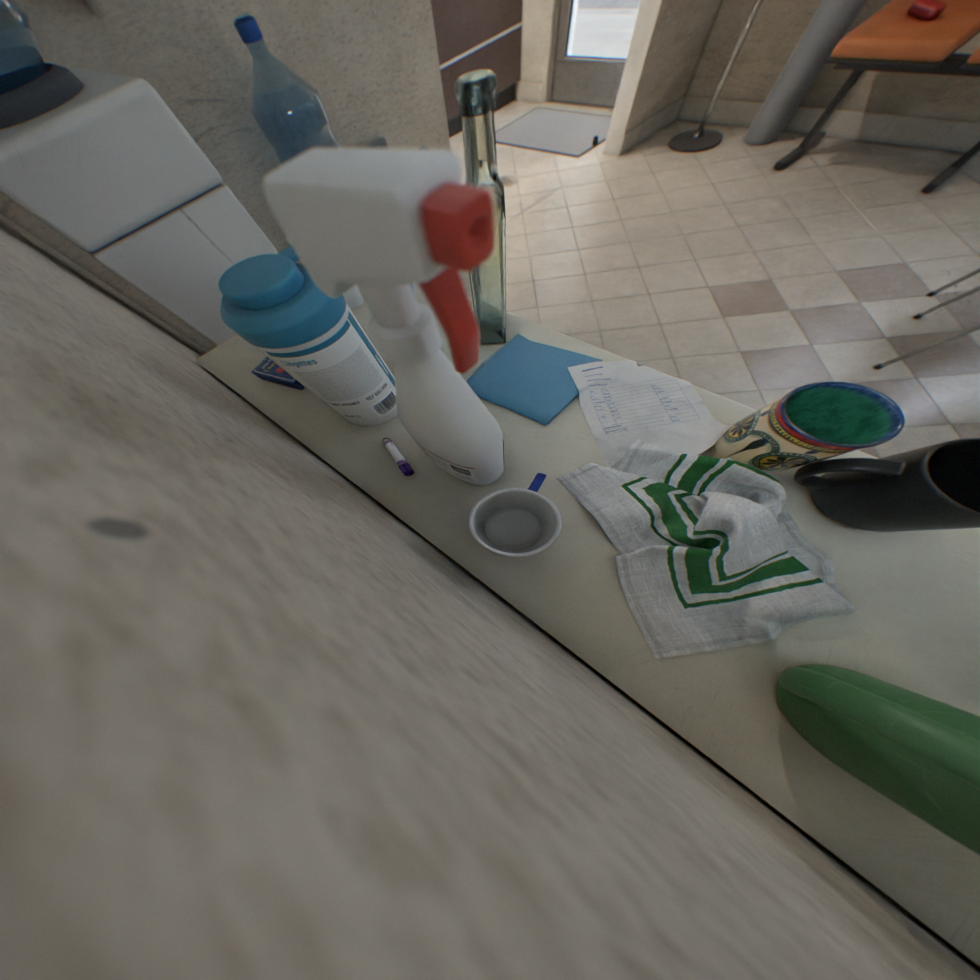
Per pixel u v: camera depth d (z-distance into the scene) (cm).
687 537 25.0
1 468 5.6
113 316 35.1
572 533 29.3
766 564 25.1
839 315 121.4
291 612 7.2
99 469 7.5
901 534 25.5
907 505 20.7
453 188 6.6
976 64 110.8
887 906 17.7
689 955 5.6
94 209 44.5
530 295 149.5
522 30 197.9
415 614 12.0
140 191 45.9
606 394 34.5
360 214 7.4
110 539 5.7
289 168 8.0
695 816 11.6
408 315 11.9
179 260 54.2
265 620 6.4
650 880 6.8
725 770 23.5
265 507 12.1
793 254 136.4
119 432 9.9
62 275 39.5
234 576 7.1
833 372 112.7
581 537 29.0
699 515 26.4
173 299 57.7
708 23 154.6
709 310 131.2
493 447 22.3
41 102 38.5
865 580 24.7
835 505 24.9
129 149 42.6
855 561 25.3
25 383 8.9
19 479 5.7
